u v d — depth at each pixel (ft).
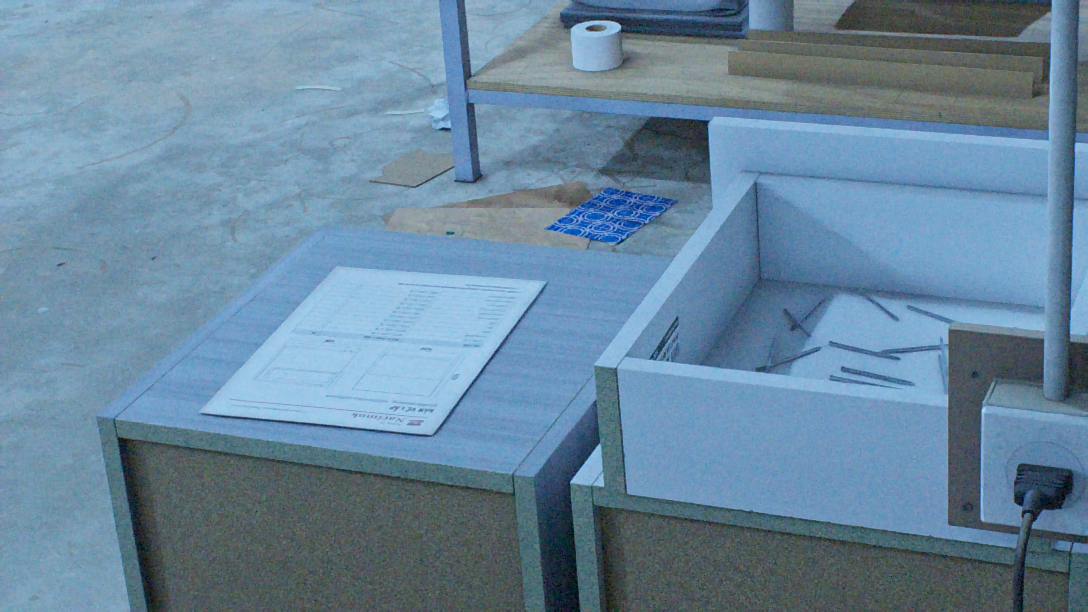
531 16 18.432
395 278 6.981
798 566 5.665
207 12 19.176
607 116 16.234
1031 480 4.727
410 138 16.127
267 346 6.609
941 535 5.398
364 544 6.178
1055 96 4.510
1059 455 4.757
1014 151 6.174
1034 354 4.846
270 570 6.350
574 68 15.040
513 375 6.338
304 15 18.903
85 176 15.923
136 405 6.342
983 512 4.886
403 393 6.285
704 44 15.284
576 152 15.647
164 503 6.396
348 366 6.461
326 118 16.625
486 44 17.878
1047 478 4.730
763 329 6.310
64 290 14.171
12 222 15.251
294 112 16.791
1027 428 4.760
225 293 13.951
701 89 14.499
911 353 6.116
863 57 14.536
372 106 16.784
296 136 16.333
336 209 15.038
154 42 18.545
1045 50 14.349
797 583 5.688
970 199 6.219
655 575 5.846
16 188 15.813
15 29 19.142
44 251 14.759
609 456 5.665
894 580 5.574
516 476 5.833
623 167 15.327
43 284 14.279
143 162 16.088
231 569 6.405
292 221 14.907
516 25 18.251
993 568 5.452
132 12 19.333
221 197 15.380
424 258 7.112
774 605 5.743
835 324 6.299
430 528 6.066
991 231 6.238
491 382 6.309
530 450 5.941
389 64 17.615
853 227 6.395
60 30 19.025
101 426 6.311
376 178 15.449
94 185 15.755
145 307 13.851
